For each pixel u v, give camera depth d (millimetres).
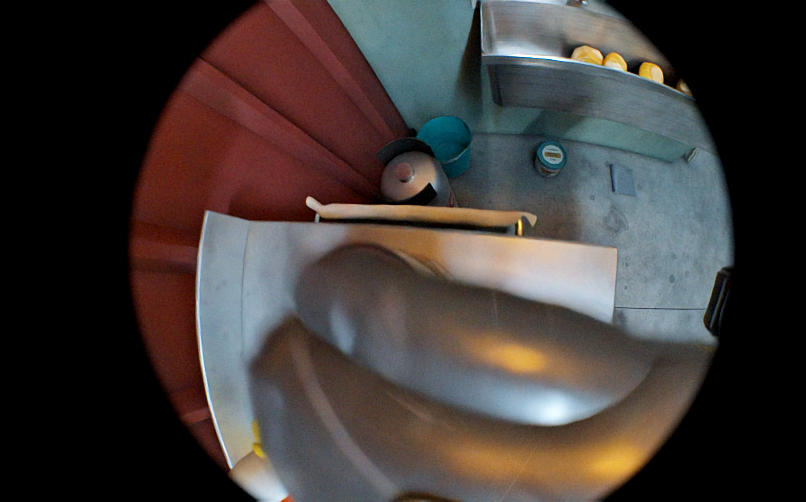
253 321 327
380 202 992
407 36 574
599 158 990
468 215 337
